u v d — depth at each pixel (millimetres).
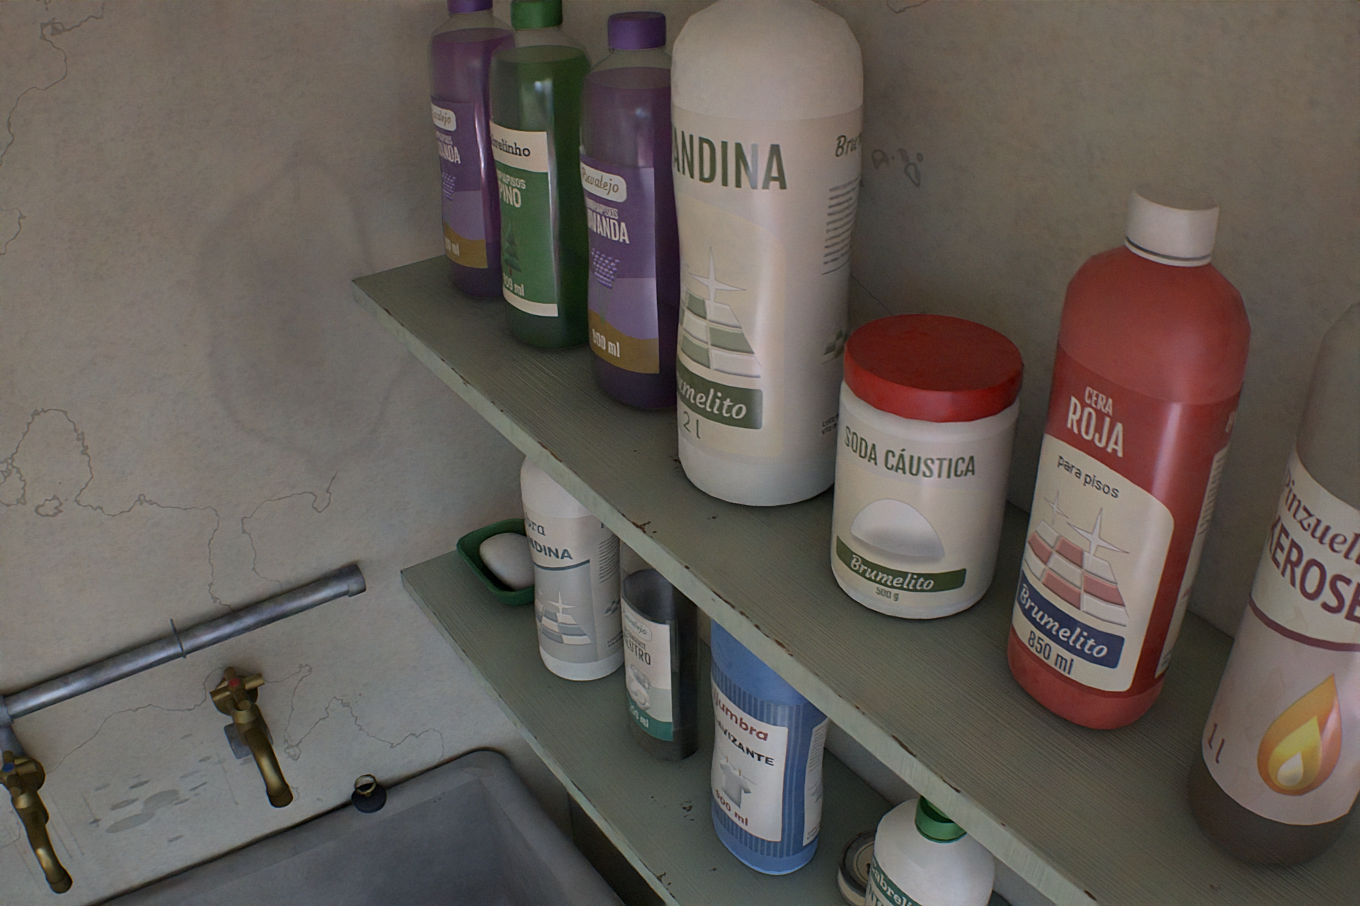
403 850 1389
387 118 1041
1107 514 454
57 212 881
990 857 653
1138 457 433
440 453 1239
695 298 635
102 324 950
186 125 924
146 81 883
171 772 1183
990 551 578
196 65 906
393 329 946
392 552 1253
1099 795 472
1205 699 520
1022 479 671
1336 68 418
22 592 994
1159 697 524
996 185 616
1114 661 482
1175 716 512
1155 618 469
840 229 609
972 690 538
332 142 1018
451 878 1465
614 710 998
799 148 568
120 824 1165
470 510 1295
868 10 651
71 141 863
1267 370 502
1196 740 496
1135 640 474
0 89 803
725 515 675
